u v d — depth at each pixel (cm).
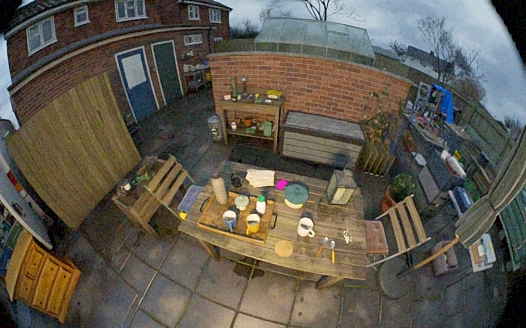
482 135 194.4
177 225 177.7
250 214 94.9
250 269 143.2
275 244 90.2
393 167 241.7
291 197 105.3
